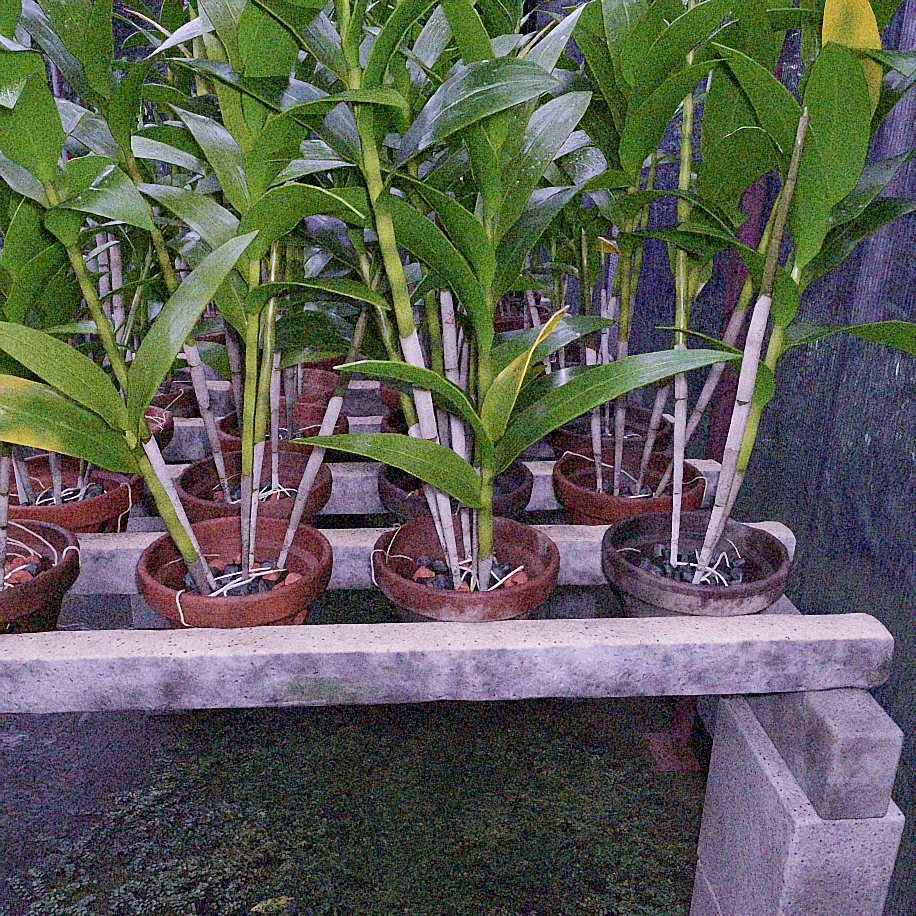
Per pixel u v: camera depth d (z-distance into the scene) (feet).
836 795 2.469
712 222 2.955
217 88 2.038
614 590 8.084
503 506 3.181
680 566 2.926
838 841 2.542
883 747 2.423
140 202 1.786
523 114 2.329
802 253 2.574
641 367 2.064
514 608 2.561
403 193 2.690
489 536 2.495
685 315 2.797
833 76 2.305
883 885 2.615
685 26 2.502
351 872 4.982
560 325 2.743
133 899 4.837
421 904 4.826
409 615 2.686
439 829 5.339
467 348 3.694
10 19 1.896
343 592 7.998
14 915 4.725
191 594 2.479
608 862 5.130
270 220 2.092
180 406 4.361
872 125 2.457
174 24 4.360
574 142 2.934
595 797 5.577
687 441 3.249
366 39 2.568
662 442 3.889
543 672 2.485
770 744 2.822
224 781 5.705
